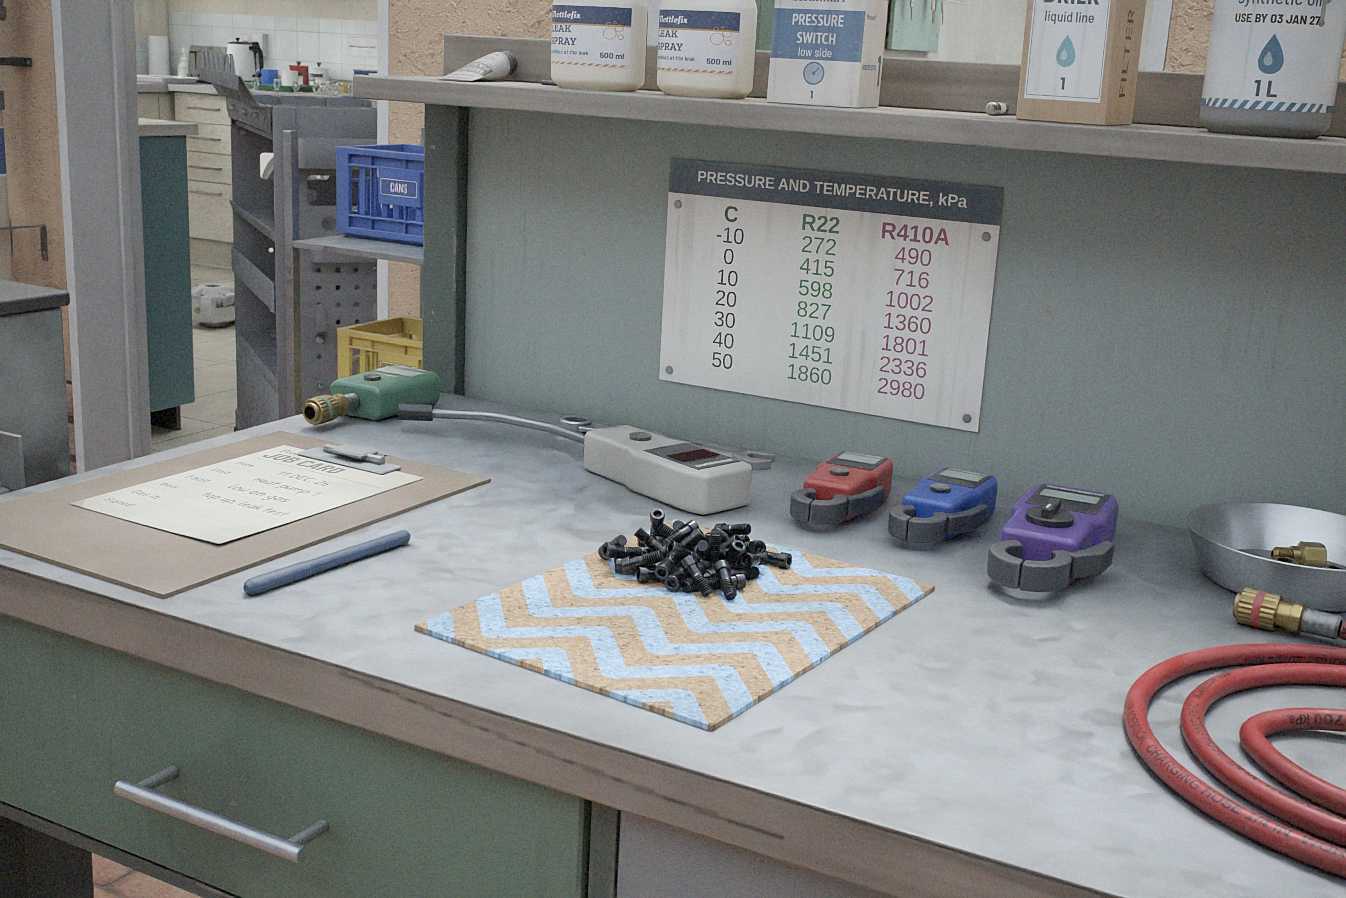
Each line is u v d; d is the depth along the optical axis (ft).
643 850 2.491
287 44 25.543
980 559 3.422
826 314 4.138
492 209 4.602
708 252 4.273
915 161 3.935
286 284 9.096
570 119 4.406
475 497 3.683
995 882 2.139
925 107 3.983
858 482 3.655
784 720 2.535
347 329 9.452
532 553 3.299
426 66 9.994
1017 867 2.114
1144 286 3.722
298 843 2.764
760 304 4.228
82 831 3.201
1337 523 3.517
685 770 2.360
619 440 3.857
